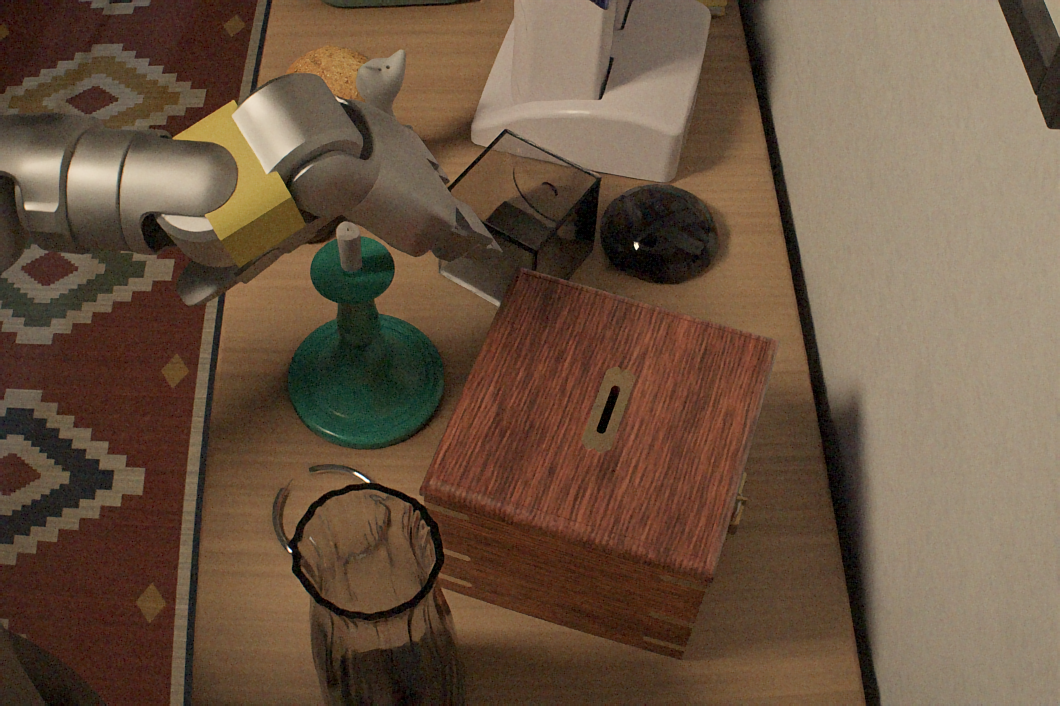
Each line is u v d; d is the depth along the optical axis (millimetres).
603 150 960
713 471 684
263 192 578
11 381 1685
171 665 1461
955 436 652
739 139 1019
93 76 2079
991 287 609
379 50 1042
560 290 749
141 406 1693
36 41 2121
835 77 880
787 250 1016
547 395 703
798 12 978
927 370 697
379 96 884
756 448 843
